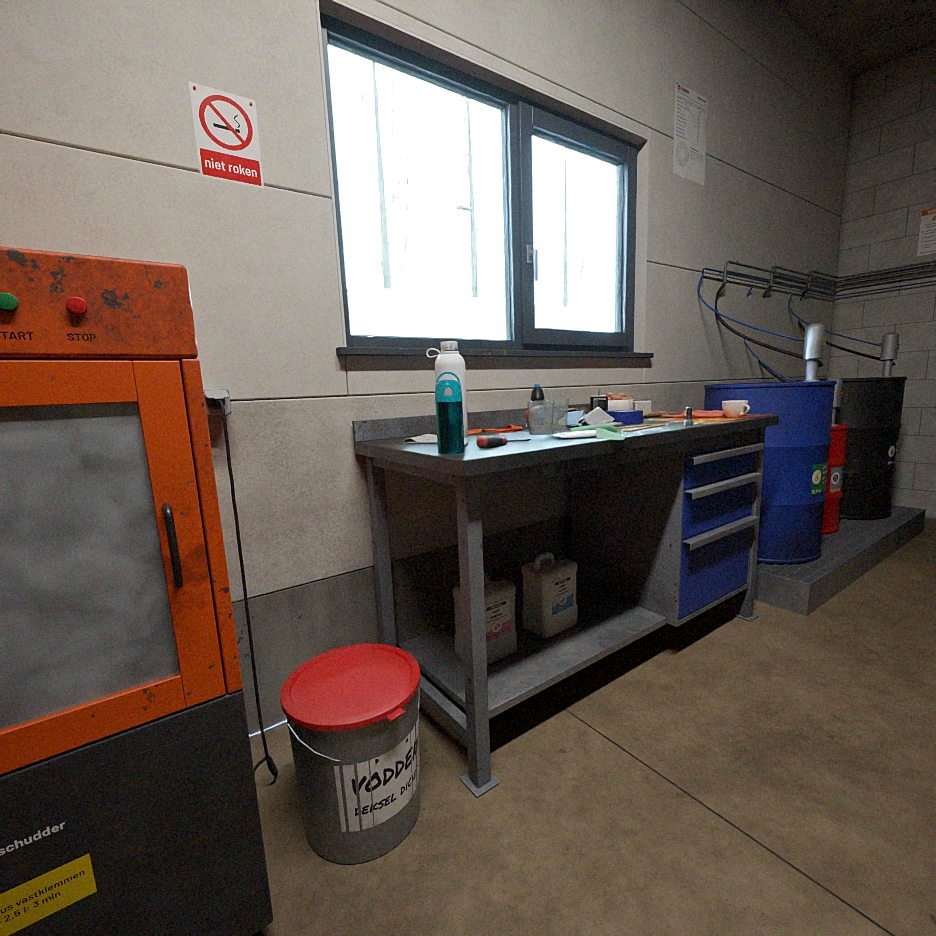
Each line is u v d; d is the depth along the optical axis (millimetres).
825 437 2304
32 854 701
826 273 3545
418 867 1083
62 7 1083
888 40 3149
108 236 1176
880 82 3405
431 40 1601
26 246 1094
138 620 1134
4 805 676
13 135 1067
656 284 2457
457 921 970
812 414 2245
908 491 3575
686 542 1743
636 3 2138
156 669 923
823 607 2222
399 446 1405
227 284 1337
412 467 1354
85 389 674
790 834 1127
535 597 1705
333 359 1534
